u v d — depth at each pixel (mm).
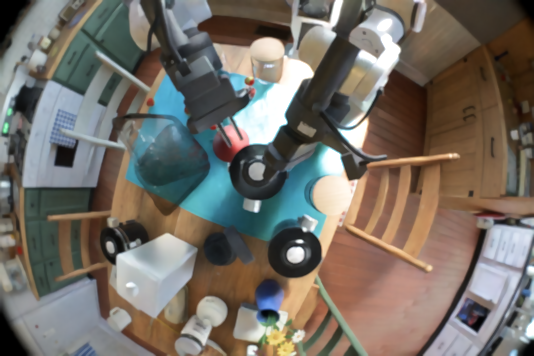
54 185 722
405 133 1321
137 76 1331
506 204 425
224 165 539
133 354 1038
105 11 553
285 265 383
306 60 223
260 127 544
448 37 671
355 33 220
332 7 470
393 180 1305
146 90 713
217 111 279
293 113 265
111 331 1135
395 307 1260
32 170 484
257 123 545
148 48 171
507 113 421
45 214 641
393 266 1282
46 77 402
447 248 1283
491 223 1056
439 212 1297
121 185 536
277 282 510
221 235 526
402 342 1235
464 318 904
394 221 571
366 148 1313
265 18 1329
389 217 1294
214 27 1352
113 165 1297
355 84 199
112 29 747
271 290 448
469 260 1275
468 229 1291
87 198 1146
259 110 546
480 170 612
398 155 1313
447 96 973
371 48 225
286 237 385
